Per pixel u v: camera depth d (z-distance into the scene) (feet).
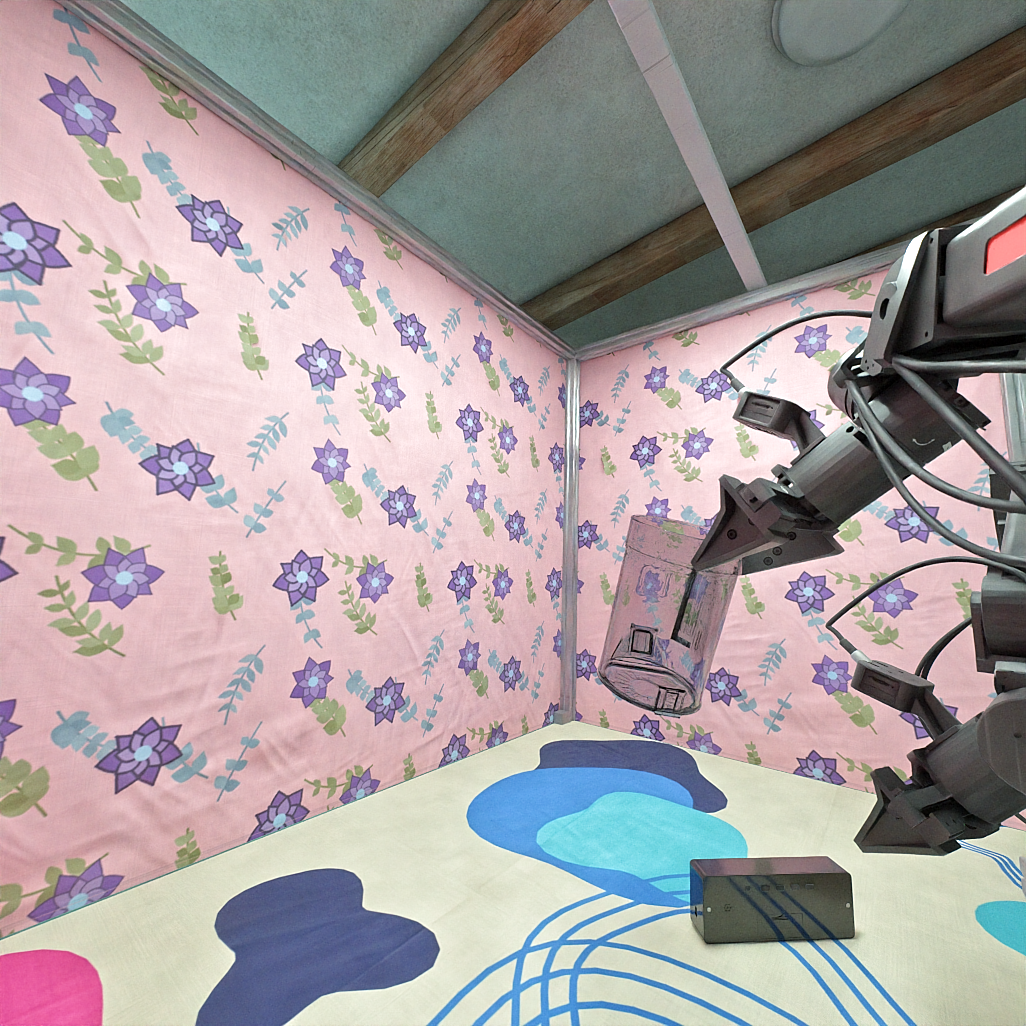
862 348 1.153
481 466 3.322
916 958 1.484
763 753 3.040
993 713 0.979
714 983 1.367
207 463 1.975
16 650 1.514
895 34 3.271
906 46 3.348
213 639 1.953
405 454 2.798
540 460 3.899
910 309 0.931
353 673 2.445
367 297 2.654
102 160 1.762
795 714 2.959
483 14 2.944
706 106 3.651
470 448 3.244
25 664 1.528
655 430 3.787
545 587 3.846
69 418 1.647
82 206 1.709
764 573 3.168
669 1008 1.282
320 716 2.293
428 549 2.894
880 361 0.971
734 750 3.146
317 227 2.437
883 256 2.911
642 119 3.712
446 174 4.044
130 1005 1.242
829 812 2.436
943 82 3.501
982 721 0.992
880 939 1.560
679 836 2.159
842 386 1.142
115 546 1.724
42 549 1.575
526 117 3.631
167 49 1.884
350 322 2.558
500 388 3.542
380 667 2.575
